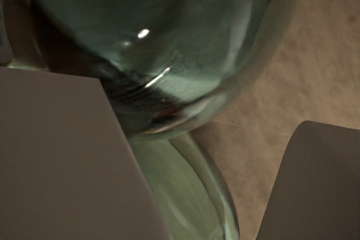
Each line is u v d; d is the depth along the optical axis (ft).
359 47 0.737
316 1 0.727
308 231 0.173
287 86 0.782
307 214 0.175
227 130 0.831
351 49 0.741
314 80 0.770
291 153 0.195
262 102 0.800
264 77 0.785
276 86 0.786
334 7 0.725
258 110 0.807
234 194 0.871
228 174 0.860
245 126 0.821
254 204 0.870
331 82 0.765
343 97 0.769
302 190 0.182
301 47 0.756
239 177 0.857
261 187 0.855
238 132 0.828
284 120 0.803
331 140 0.173
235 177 0.859
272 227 0.199
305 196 0.179
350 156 0.165
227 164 0.853
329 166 0.167
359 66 0.747
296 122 0.800
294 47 0.758
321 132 0.177
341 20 0.729
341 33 0.736
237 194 0.870
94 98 0.165
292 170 0.191
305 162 0.183
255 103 0.803
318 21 0.737
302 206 0.180
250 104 0.806
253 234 0.892
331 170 0.166
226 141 0.838
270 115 0.805
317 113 0.787
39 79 0.171
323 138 0.174
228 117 0.822
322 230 0.165
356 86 0.759
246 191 0.864
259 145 0.828
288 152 0.197
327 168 0.168
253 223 0.884
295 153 0.192
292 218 0.185
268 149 0.827
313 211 0.172
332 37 0.741
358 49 0.739
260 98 0.799
